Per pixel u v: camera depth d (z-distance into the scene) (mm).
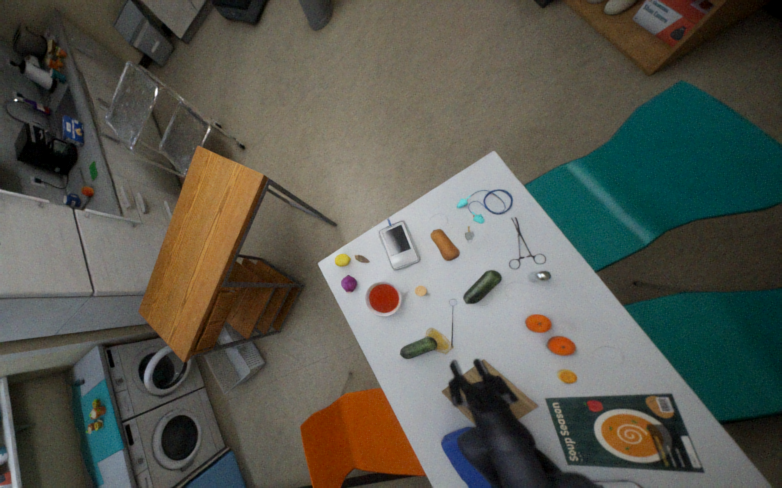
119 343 2190
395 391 1073
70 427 2112
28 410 1974
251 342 2359
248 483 2351
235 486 2286
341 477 1317
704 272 1131
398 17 1780
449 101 1621
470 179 958
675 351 889
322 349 2016
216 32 2657
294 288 2076
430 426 1008
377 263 1118
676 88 690
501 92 1493
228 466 2329
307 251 2095
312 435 1253
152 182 2403
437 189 1010
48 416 2043
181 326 1367
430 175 1666
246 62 2451
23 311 1313
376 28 1853
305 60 2135
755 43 1078
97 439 1932
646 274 1213
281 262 2217
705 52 1140
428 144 1675
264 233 2311
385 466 1345
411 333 1047
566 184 1028
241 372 2411
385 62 1818
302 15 2157
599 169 967
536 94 1417
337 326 1958
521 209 884
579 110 1333
